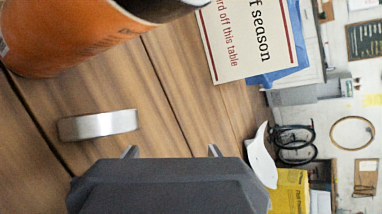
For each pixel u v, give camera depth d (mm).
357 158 3309
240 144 479
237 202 97
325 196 2332
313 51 2448
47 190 153
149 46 262
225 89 437
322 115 3247
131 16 78
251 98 2745
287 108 3463
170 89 289
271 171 543
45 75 141
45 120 157
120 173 113
